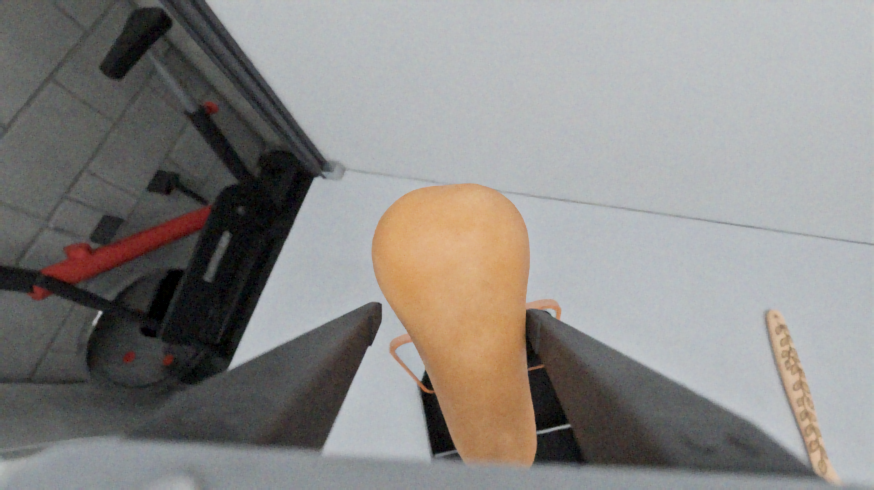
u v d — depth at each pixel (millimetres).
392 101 447
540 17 297
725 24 264
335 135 558
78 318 1197
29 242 1042
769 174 392
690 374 434
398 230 119
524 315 128
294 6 352
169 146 1399
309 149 600
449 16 319
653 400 66
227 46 415
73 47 1062
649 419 60
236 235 1329
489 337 114
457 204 116
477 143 481
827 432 389
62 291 843
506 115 417
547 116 401
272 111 495
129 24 949
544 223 547
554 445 427
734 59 287
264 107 485
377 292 550
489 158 507
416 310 118
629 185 478
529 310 138
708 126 355
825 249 463
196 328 1226
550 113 395
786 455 52
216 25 390
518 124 426
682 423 59
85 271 904
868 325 422
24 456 644
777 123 330
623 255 507
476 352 113
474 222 113
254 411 58
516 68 352
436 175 592
